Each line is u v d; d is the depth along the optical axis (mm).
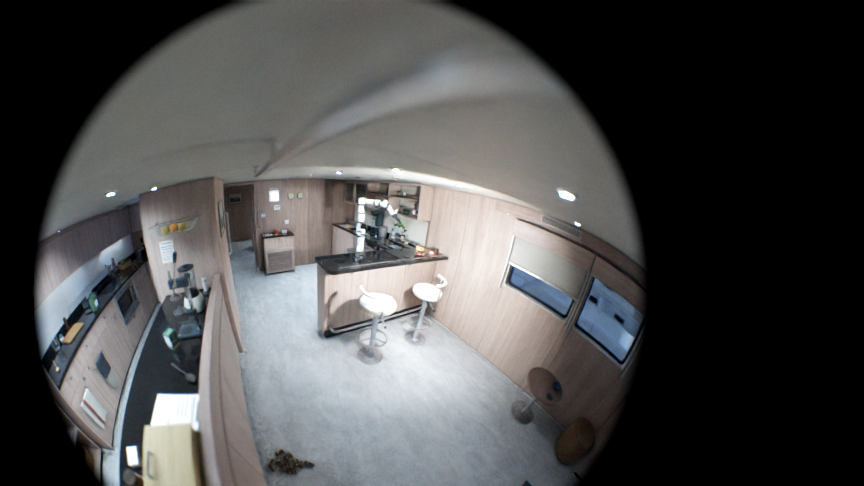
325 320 2495
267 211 3949
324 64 128
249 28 53
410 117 270
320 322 2648
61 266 699
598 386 749
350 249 3055
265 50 90
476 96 135
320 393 1922
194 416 712
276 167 1321
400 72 70
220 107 199
